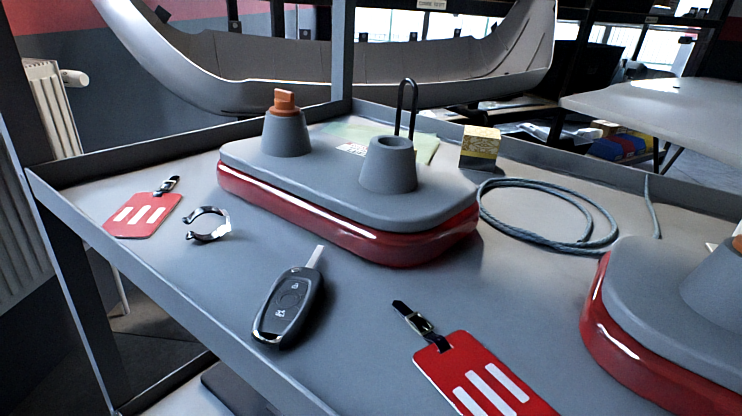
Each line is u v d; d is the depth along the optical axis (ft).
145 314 5.469
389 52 5.326
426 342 0.933
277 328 0.890
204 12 7.109
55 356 4.626
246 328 0.932
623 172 1.830
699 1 14.963
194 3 6.758
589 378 0.874
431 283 1.128
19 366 4.175
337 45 2.457
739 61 15.171
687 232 1.505
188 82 3.195
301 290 0.991
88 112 4.736
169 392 2.221
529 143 2.042
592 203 1.656
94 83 4.781
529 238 1.359
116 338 5.074
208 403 2.179
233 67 4.299
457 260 1.237
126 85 5.329
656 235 1.431
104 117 4.997
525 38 6.126
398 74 5.461
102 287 5.274
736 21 14.576
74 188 1.475
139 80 5.576
